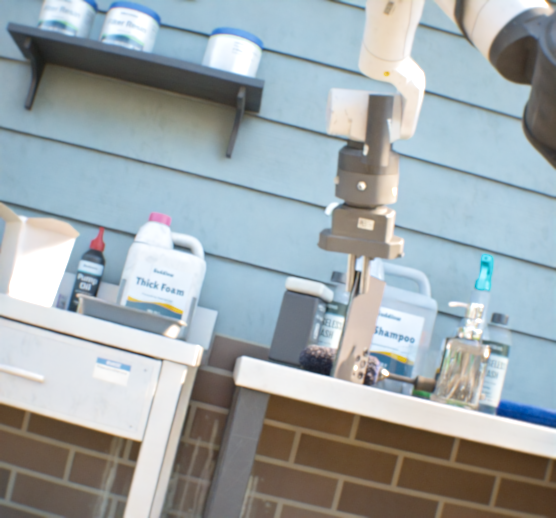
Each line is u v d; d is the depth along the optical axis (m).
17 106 1.736
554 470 1.703
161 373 1.185
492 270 1.685
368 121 1.124
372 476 1.683
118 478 1.654
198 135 1.751
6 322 1.178
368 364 1.315
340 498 1.674
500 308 1.740
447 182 1.771
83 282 1.606
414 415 1.103
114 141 1.736
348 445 1.687
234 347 1.698
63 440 1.657
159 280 1.577
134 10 1.623
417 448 1.694
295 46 1.781
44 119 1.734
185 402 1.630
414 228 1.747
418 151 1.768
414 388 1.317
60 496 1.643
